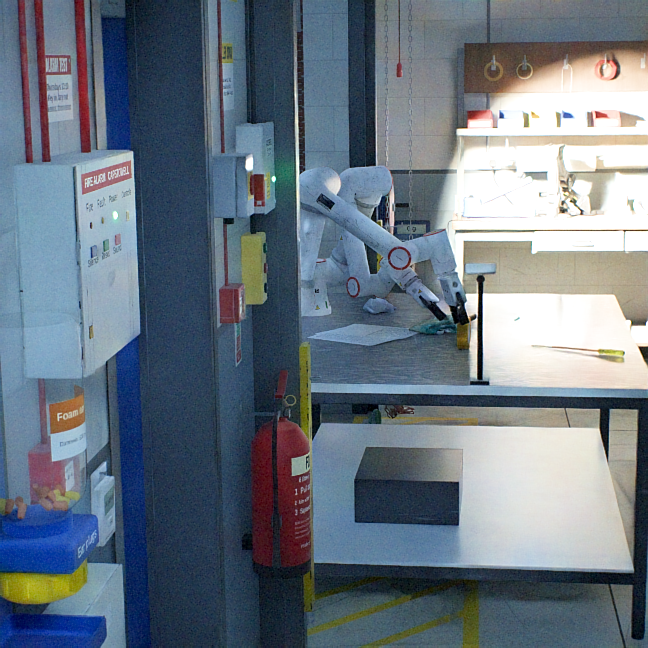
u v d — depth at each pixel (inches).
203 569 133.52
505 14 314.54
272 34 147.14
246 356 150.00
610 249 298.34
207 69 125.94
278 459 142.99
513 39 315.38
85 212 75.22
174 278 128.42
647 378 167.51
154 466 132.09
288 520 144.35
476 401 165.73
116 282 81.86
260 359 153.96
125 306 84.00
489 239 301.16
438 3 315.69
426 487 183.37
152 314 129.30
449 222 324.75
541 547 175.12
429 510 183.91
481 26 315.61
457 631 171.97
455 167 322.22
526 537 178.87
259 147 141.67
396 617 176.58
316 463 213.23
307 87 267.70
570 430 230.01
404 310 215.46
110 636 84.37
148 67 125.01
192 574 133.74
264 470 143.66
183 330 129.26
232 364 141.37
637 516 165.80
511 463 211.73
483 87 316.30
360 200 207.05
